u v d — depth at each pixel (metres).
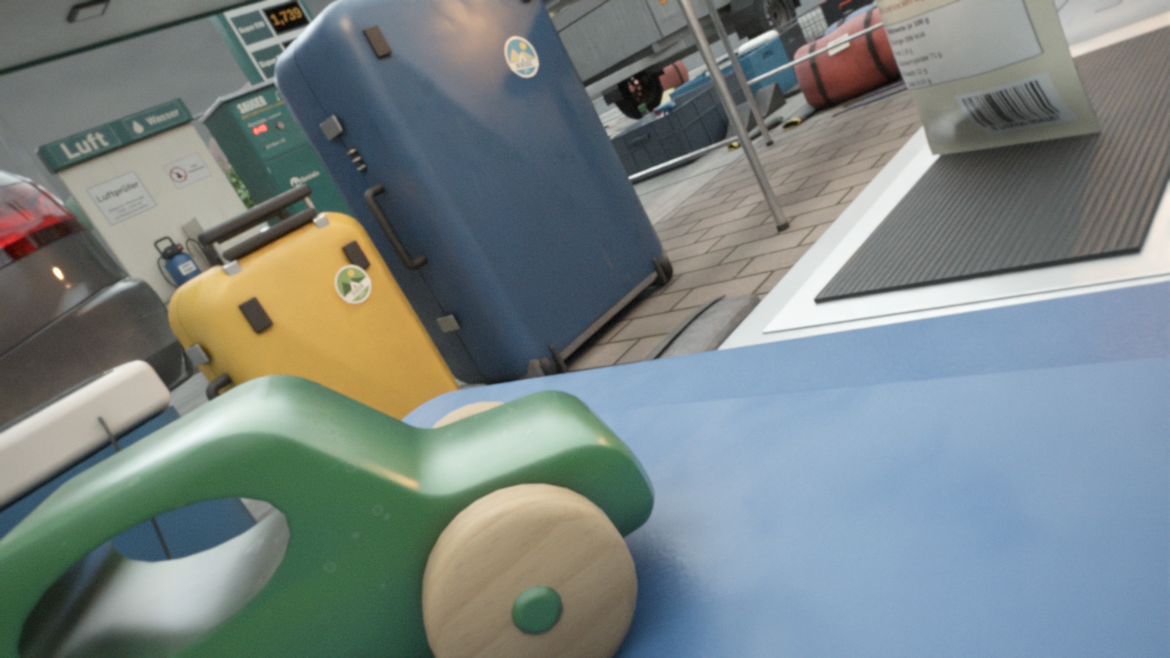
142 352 2.492
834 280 0.527
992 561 0.104
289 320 1.208
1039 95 0.547
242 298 1.163
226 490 0.113
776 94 3.345
